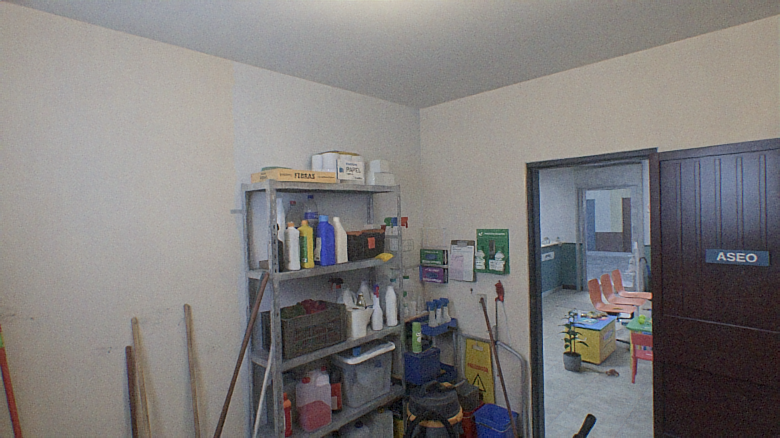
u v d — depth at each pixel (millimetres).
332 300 2735
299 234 2266
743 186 1913
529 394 2816
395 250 2861
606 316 4888
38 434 1627
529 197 2809
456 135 3177
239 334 2255
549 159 2663
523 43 2130
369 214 2967
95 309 1774
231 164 2233
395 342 2950
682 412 2143
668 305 2181
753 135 1950
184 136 2055
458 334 3097
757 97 1935
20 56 1600
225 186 2206
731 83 2001
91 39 1771
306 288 2584
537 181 2880
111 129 1824
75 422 1715
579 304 7329
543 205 9090
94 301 1771
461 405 2861
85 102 1754
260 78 2366
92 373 1762
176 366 2014
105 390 1796
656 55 2221
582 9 1780
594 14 1829
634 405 3548
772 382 1838
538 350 2864
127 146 1870
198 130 2106
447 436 2509
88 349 1753
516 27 1940
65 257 1699
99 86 1792
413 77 2617
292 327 2150
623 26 1958
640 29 1996
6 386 1507
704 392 2063
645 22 1921
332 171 2424
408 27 1908
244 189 2231
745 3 1758
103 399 1790
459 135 3157
